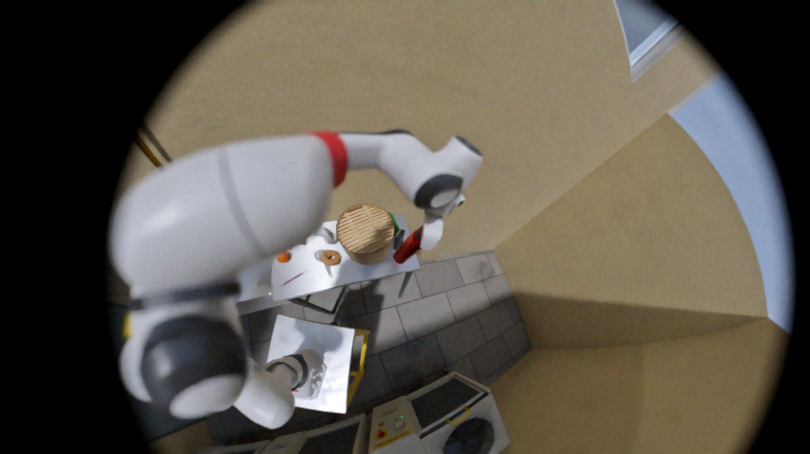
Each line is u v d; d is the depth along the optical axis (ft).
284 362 0.951
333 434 1.888
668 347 1.815
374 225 1.948
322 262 1.950
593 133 1.761
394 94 0.932
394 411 2.431
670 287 1.953
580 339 4.530
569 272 4.611
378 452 1.378
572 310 4.720
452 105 1.212
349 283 2.054
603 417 1.707
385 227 2.038
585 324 4.327
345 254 2.153
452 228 4.210
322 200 0.343
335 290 4.065
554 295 5.291
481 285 6.558
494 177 2.684
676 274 1.790
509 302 6.947
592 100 1.102
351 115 0.965
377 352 4.012
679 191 1.322
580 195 3.633
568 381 3.321
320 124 0.890
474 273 6.625
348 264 2.127
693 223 1.225
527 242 5.872
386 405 2.737
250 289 1.650
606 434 1.359
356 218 1.858
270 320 2.870
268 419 0.456
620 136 1.754
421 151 0.667
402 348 4.362
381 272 2.323
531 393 3.643
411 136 0.689
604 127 1.586
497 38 0.525
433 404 2.728
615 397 1.921
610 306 3.521
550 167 2.699
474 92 1.094
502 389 4.475
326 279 1.908
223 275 0.176
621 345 3.226
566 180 3.330
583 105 1.218
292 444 1.328
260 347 2.492
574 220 4.045
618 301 3.287
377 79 0.739
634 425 1.133
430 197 0.749
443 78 0.893
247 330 2.413
